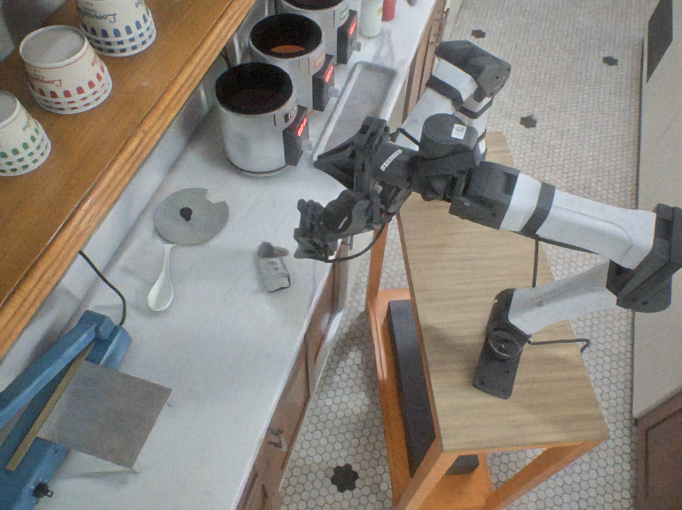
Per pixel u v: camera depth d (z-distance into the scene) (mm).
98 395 928
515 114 2779
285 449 1300
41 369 859
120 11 759
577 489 1807
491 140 1401
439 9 2274
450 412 1013
